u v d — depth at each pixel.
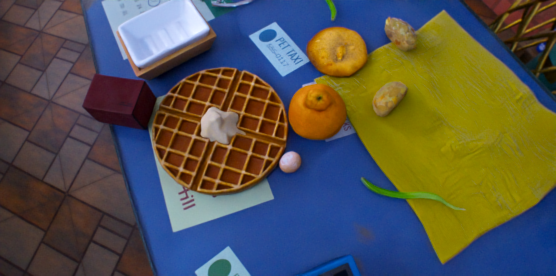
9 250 1.282
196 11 0.466
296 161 0.393
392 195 0.384
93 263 1.245
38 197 1.372
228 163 0.409
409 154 0.408
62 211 1.340
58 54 1.695
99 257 1.254
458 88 0.442
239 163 0.409
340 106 0.378
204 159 0.415
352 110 0.438
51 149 1.464
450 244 0.360
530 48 1.221
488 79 0.445
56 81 1.622
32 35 1.772
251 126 0.428
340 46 0.465
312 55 0.467
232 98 0.440
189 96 0.452
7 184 1.406
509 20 1.560
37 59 1.694
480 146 0.401
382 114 0.412
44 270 1.242
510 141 0.405
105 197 1.355
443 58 0.464
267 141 0.413
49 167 1.428
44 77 1.639
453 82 0.446
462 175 0.392
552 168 0.386
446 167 0.398
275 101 0.440
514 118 0.418
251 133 0.424
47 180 1.402
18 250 1.280
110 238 1.284
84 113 1.530
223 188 0.397
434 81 0.448
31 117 1.544
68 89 1.595
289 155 0.398
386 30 0.476
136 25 0.474
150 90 0.442
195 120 0.438
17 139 1.499
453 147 0.405
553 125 0.405
